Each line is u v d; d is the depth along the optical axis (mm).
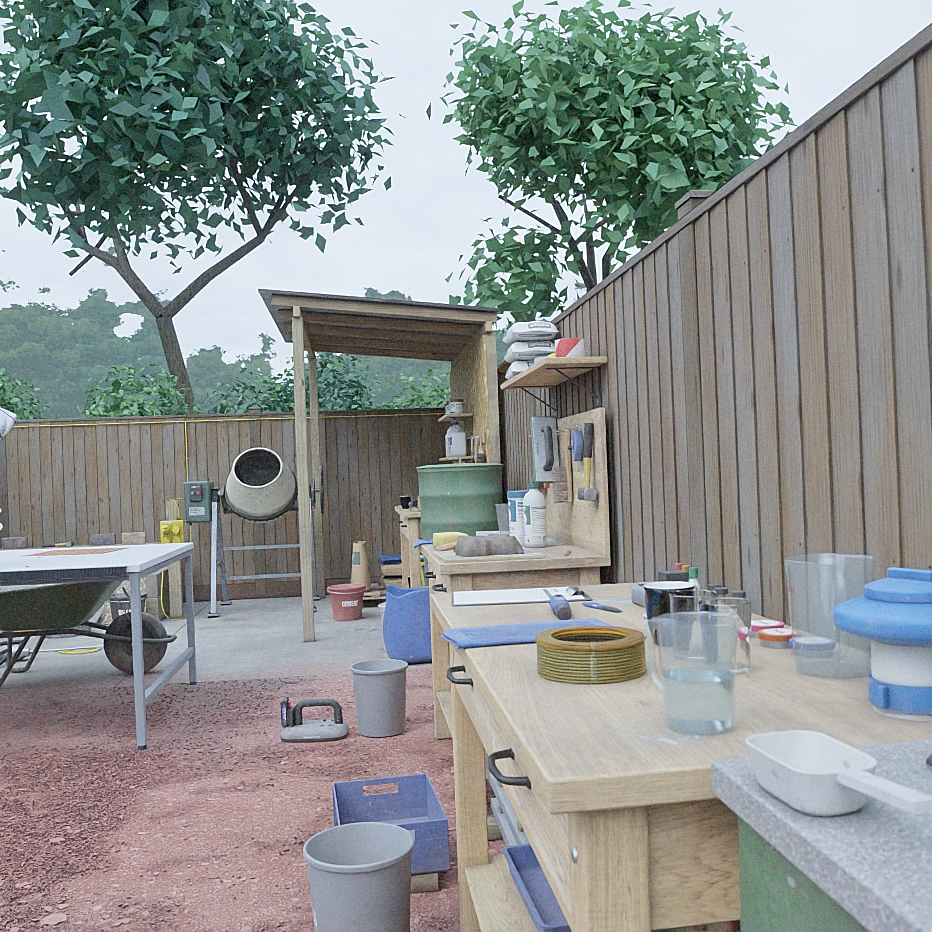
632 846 921
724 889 949
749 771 821
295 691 4926
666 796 895
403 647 5458
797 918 742
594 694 1205
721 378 2164
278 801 3245
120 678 5376
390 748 3837
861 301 1553
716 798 903
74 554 4586
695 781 899
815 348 1710
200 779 3505
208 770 3616
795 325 1782
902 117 1407
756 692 1179
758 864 816
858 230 1552
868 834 669
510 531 3601
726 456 2150
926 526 1391
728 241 2091
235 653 6047
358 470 8912
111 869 2700
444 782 3391
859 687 1180
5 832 3011
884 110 1459
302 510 6372
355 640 6377
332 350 8697
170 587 7690
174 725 4310
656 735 1010
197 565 8707
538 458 3653
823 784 696
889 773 797
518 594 2165
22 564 4116
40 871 2692
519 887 1995
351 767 3605
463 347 8277
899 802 622
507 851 2111
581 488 3152
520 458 6046
